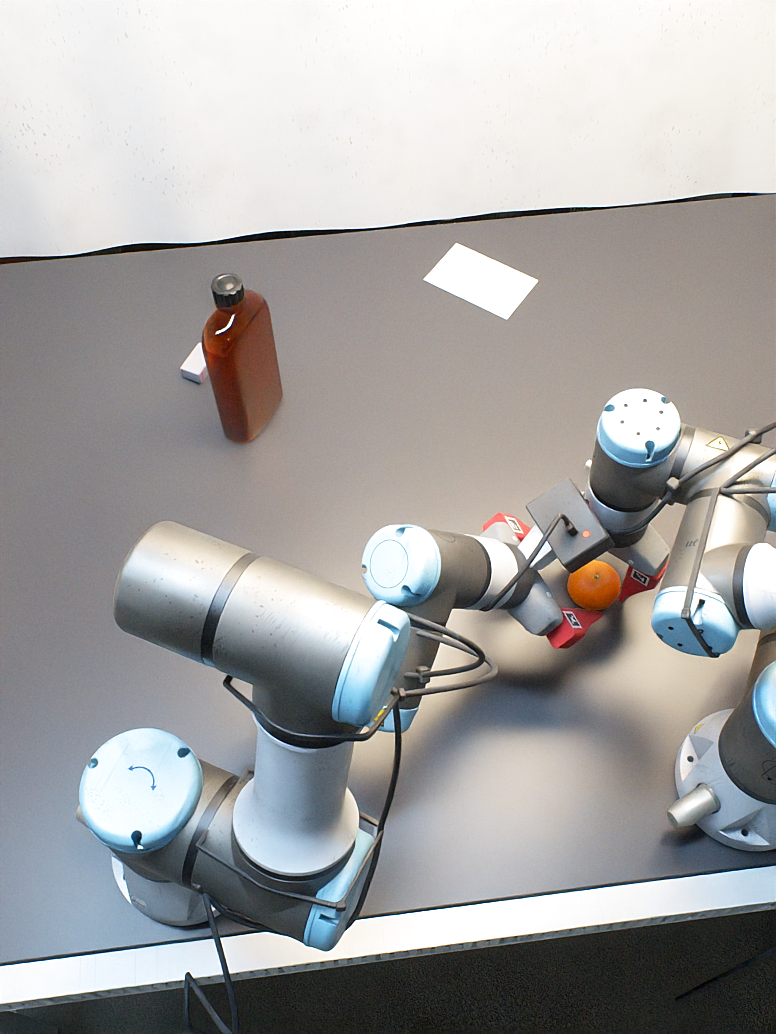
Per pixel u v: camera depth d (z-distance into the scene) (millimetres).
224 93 1154
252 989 1613
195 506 1110
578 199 1348
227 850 724
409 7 1092
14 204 1244
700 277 1288
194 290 1283
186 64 1114
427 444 1152
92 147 1195
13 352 1231
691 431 798
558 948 1641
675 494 788
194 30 1083
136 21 1064
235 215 1304
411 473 1131
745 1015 1587
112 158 1212
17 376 1210
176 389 1198
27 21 1053
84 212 1269
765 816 865
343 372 1210
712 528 747
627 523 872
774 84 1231
